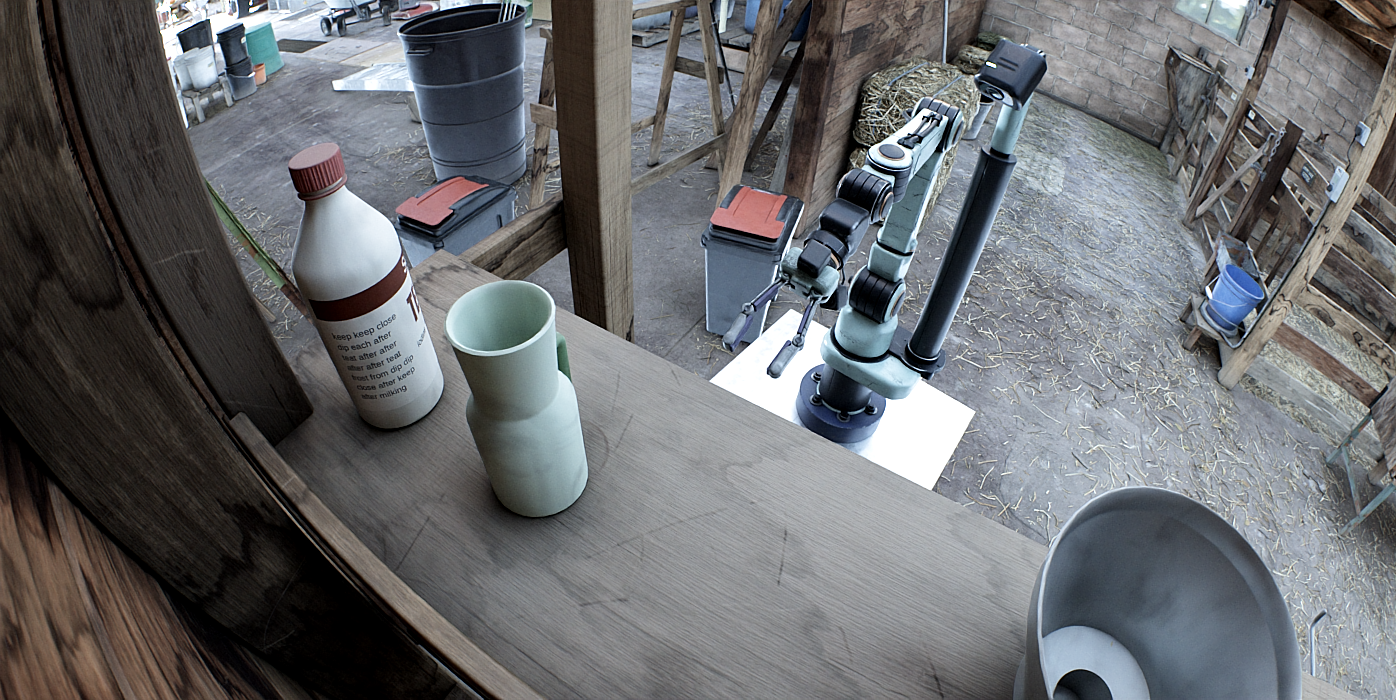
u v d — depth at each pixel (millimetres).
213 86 3759
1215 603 241
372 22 5909
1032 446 2001
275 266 1840
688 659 306
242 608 271
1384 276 2630
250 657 276
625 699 287
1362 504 1869
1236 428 2164
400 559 325
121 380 170
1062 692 294
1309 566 1637
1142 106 4782
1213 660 230
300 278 289
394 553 327
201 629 228
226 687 195
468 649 249
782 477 395
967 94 2616
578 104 545
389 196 2829
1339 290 2994
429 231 1815
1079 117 5031
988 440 2005
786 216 1934
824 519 375
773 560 352
